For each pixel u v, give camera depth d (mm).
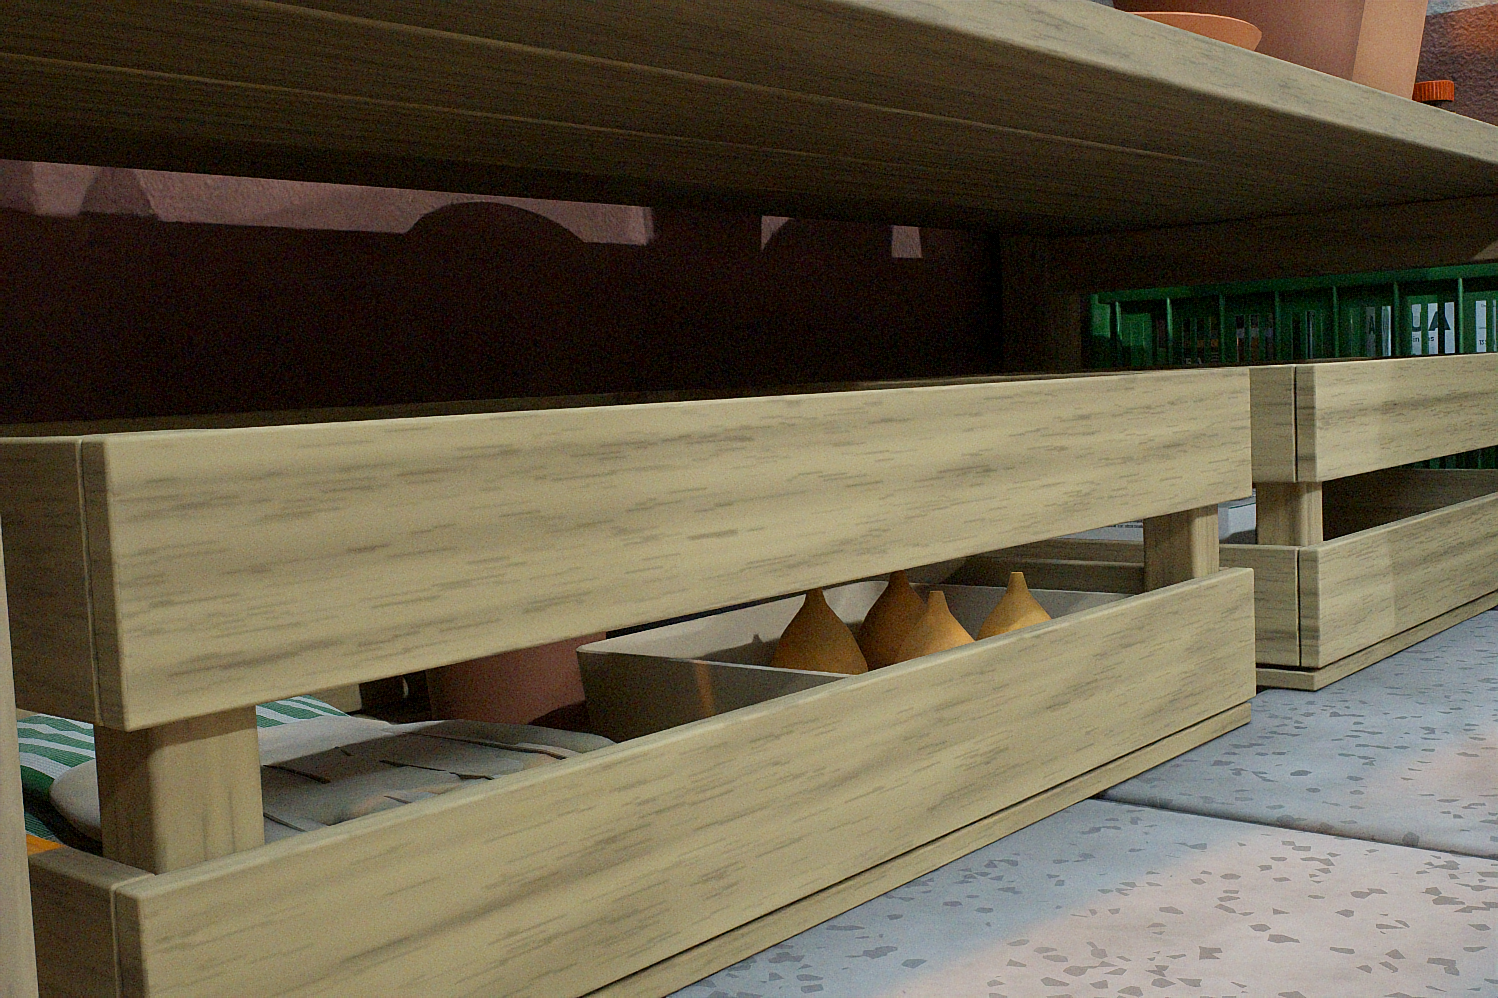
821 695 377
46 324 656
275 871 265
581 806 317
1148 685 505
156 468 247
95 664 250
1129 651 495
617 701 498
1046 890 399
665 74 478
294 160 619
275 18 385
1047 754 457
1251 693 566
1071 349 1199
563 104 521
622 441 325
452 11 386
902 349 1120
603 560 321
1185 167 771
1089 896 393
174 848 260
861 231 1082
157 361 694
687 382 952
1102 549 670
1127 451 492
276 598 264
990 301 1207
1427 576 710
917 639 515
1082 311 1315
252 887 261
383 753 439
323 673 271
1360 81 865
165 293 696
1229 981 336
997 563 624
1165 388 511
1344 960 344
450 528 291
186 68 439
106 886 253
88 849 431
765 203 849
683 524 339
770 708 363
